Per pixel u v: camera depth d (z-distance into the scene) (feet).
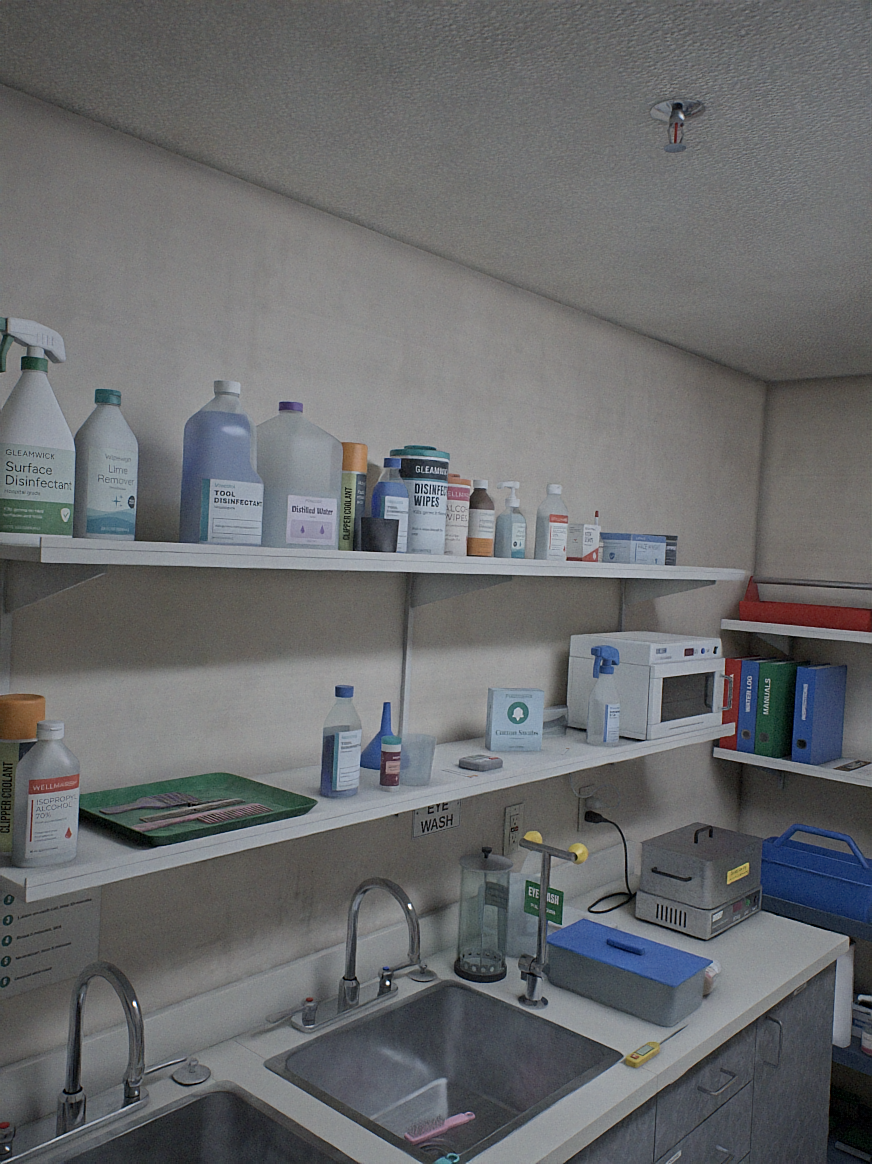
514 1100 6.298
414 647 6.893
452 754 6.762
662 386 9.210
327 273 6.095
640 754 7.351
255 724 5.893
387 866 6.826
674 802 9.890
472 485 7.253
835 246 6.220
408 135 4.870
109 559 4.033
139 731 5.313
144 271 5.170
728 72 4.102
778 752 9.992
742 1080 6.769
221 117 4.788
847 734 10.294
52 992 5.042
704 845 8.036
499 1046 6.394
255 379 5.738
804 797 10.581
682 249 6.414
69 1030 4.846
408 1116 6.175
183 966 5.622
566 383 8.060
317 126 4.825
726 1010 6.535
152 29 4.006
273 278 5.791
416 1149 4.846
